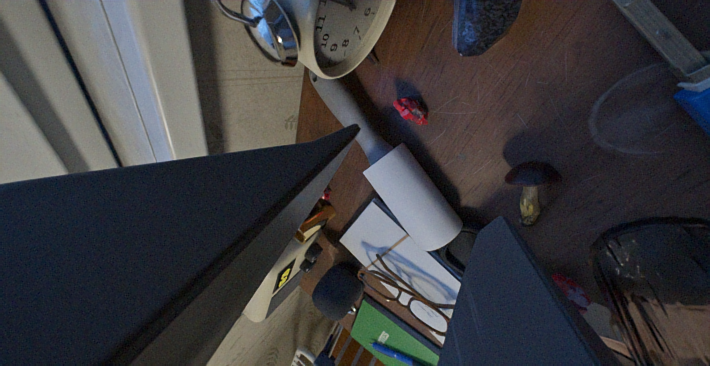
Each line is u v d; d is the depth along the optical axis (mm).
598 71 140
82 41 173
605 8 129
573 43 141
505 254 68
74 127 228
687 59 116
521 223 192
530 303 55
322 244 397
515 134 177
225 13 98
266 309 361
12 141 188
